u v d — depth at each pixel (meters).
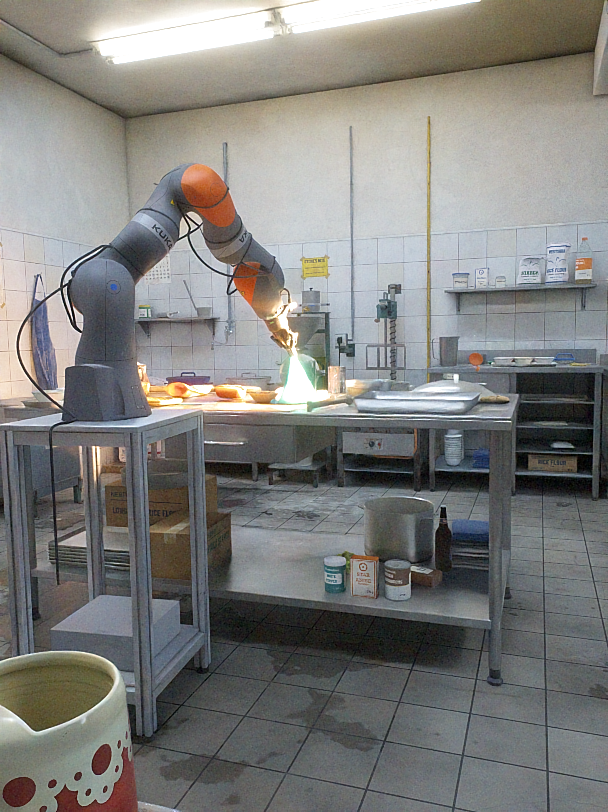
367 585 2.250
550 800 1.573
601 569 3.073
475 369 4.439
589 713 1.924
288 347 2.426
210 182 1.969
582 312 4.772
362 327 5.285
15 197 4.583
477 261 4.962
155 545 2.471
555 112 4.703
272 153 5.378
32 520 2.601
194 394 2.746
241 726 1.885
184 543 2.441
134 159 5.773
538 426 4.389
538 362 4.428
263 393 2.527
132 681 1.842
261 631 2.484
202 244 5.650
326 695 2.036
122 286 1.861
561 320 4.820
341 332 5.343
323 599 2.250
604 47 3.850
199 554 2.139
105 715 0.264
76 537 2.785
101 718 0.262
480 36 4.314
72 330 5.149
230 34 4.091
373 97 5.085
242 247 2.159
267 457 2.216
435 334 5.111
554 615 2.583
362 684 2.096
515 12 4.009
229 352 5.670
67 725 0.252
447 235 5.012
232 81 4.969
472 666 2.198
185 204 2.022
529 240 4.835
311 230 5.339
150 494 2.889
